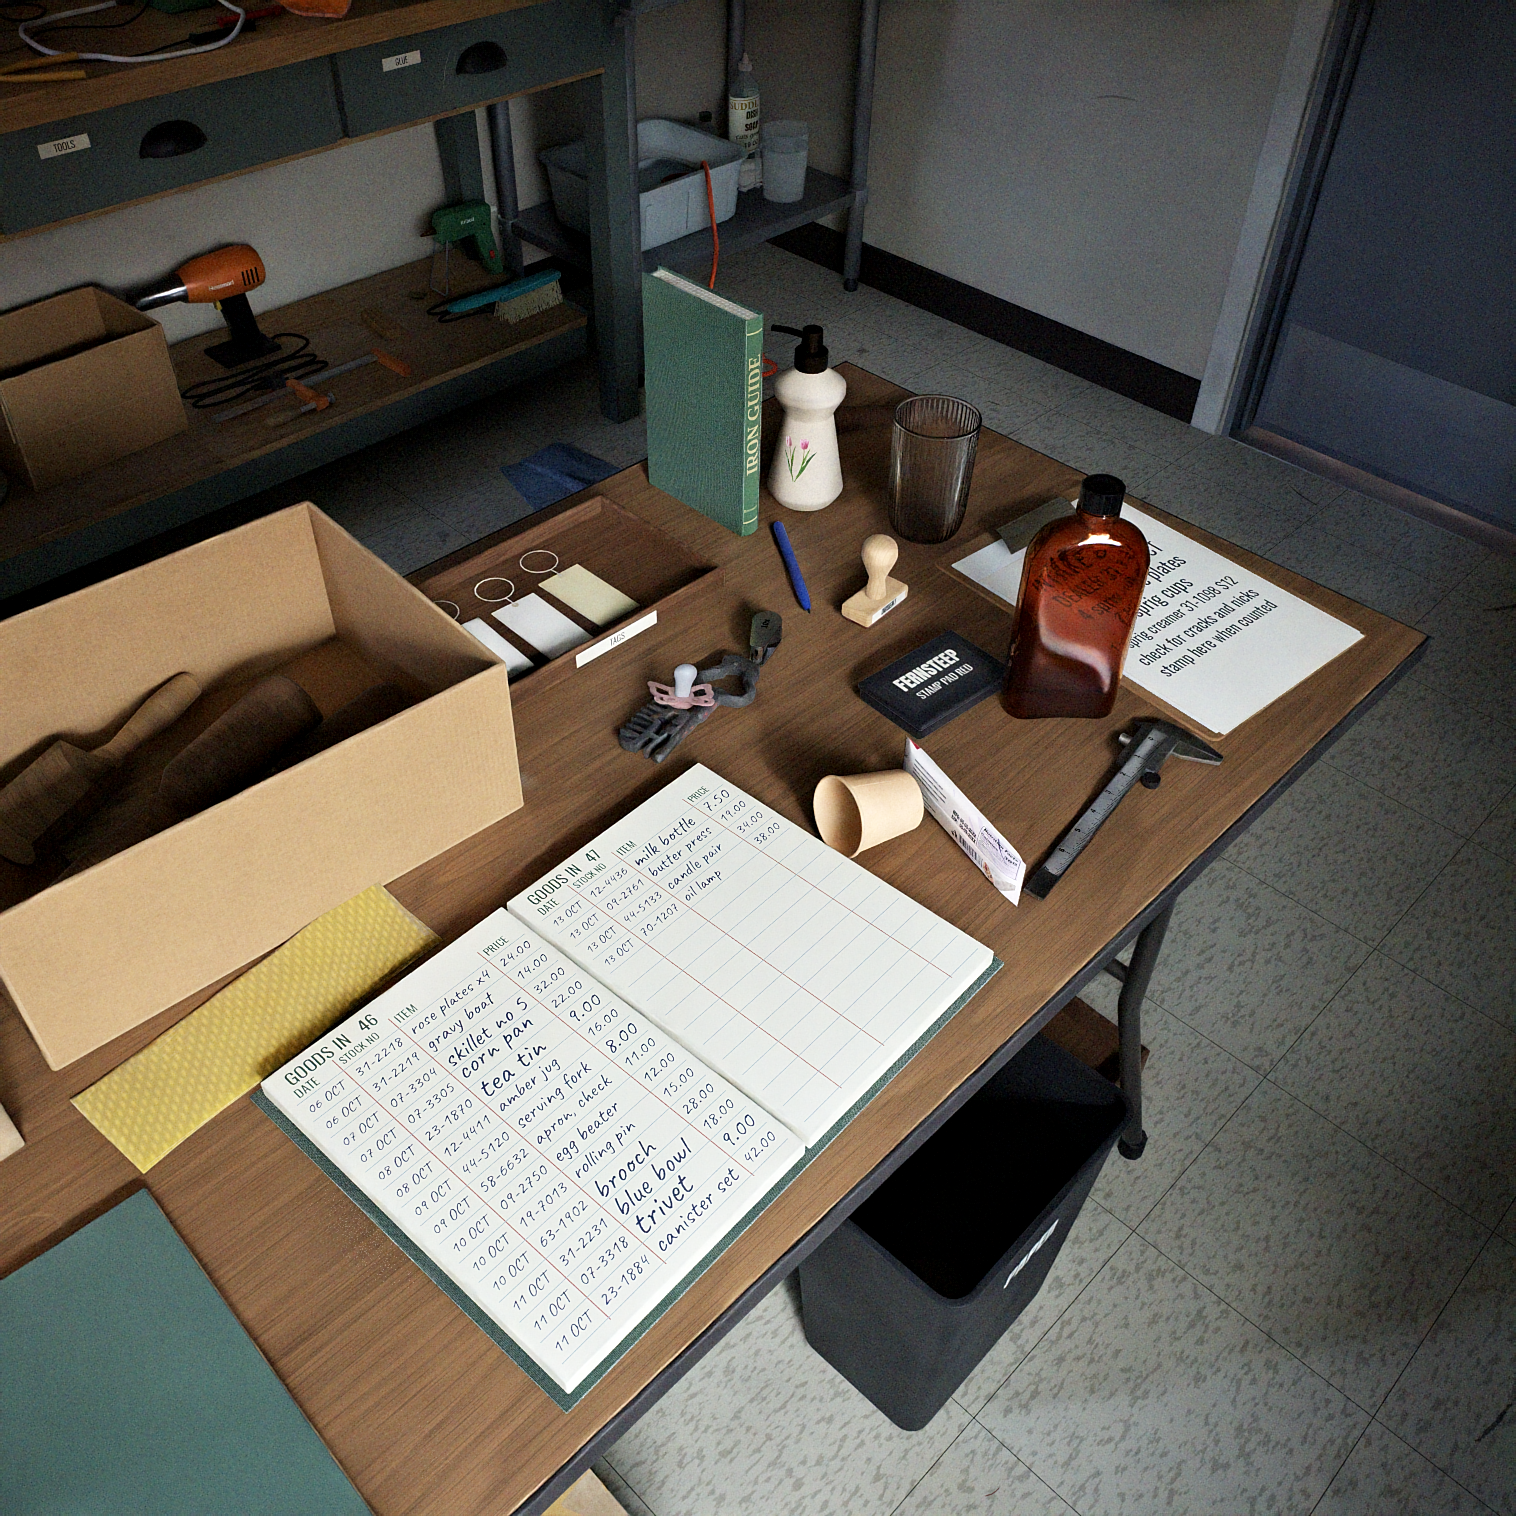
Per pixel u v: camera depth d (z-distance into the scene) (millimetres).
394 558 2634
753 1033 906
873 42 3117
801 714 1158
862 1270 1327
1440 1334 1594
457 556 1307
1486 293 2593
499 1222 806
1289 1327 1596
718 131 3573
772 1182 837
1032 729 1151
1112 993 1934
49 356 2499
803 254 3635
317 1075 874
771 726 1146
